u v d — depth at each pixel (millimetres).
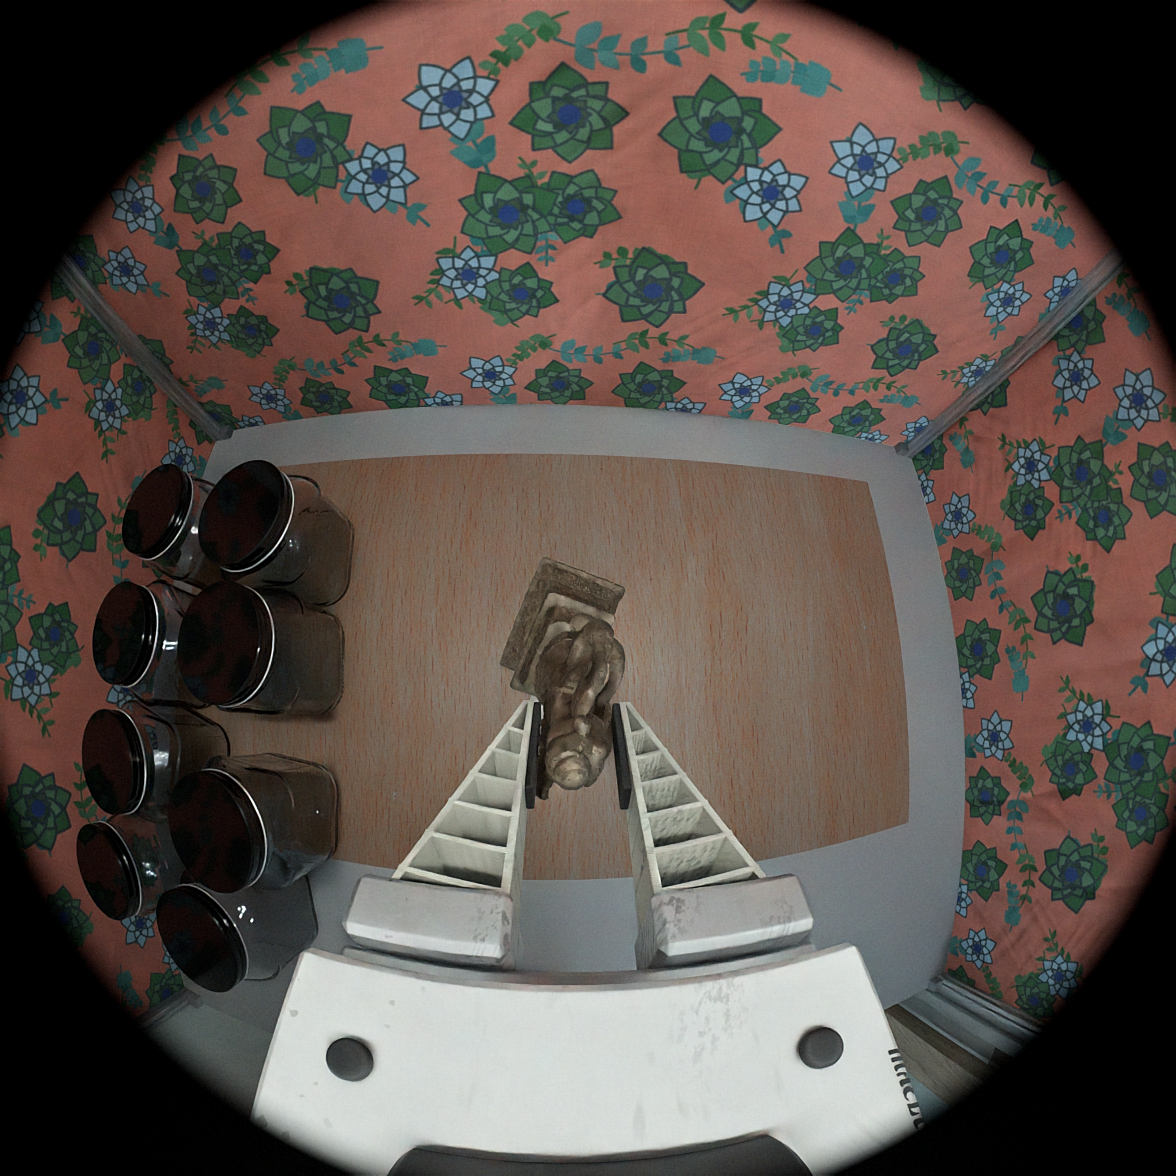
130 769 241
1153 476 185
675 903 57
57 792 202
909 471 599
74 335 199
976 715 461
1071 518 308
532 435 549
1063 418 297
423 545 495
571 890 402
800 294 361
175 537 326
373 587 476
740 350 456
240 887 231
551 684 123
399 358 455
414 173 232
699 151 224
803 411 557
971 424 461
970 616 491
